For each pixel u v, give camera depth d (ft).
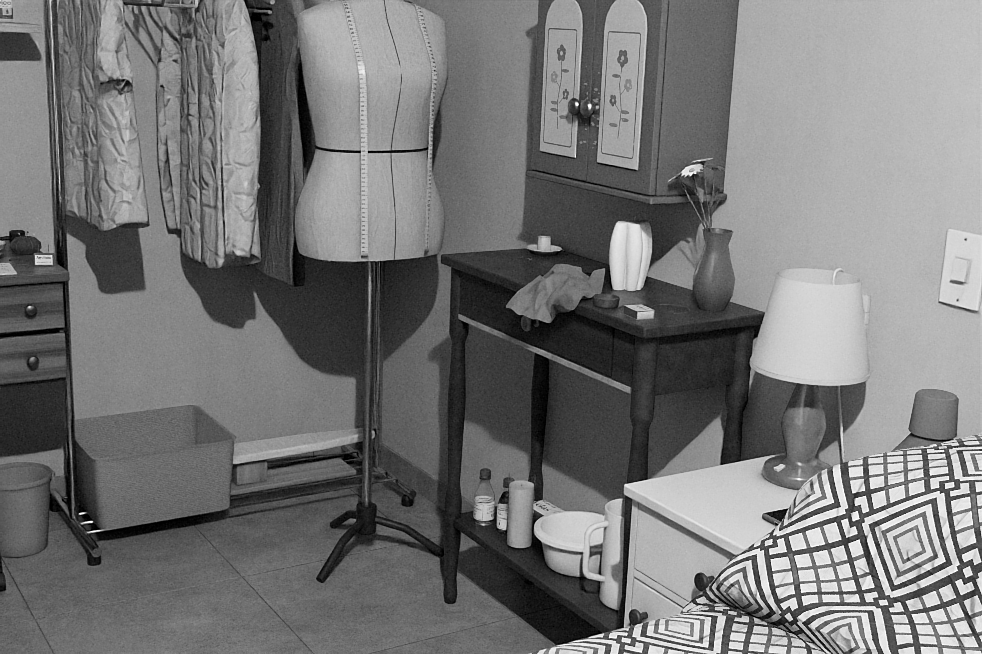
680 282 8.599
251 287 12.165
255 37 10.552
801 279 7.222
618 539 8.199
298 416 12.741
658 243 8.761
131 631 9.272
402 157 9.696
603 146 8.154
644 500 6.916
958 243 6.614
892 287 7.047
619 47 7.918
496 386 10.796
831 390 7.510
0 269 9.390
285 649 9.101
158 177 11.455
